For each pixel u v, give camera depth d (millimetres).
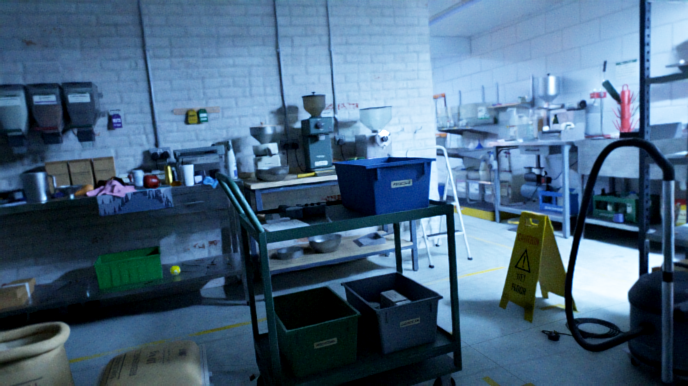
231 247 3650
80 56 3160
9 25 3001
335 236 3611
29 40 3047
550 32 4856
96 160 3125
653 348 1833
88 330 2941
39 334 1598
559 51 4777
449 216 1741
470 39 6125
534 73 5134
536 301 2790
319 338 1670
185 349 1699
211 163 3280
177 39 3362
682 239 2085
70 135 3184
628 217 3748
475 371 2059
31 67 3064
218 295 3412
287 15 3629
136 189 2962
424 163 1739
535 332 2386
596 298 2758
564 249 3833
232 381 2153
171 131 3409
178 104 3408
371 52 3904
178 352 1669
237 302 3225
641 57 2155
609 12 4190
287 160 3668
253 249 3636
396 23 3953
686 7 3576
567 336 2312
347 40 3815
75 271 3283
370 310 1808
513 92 5485
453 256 1765
